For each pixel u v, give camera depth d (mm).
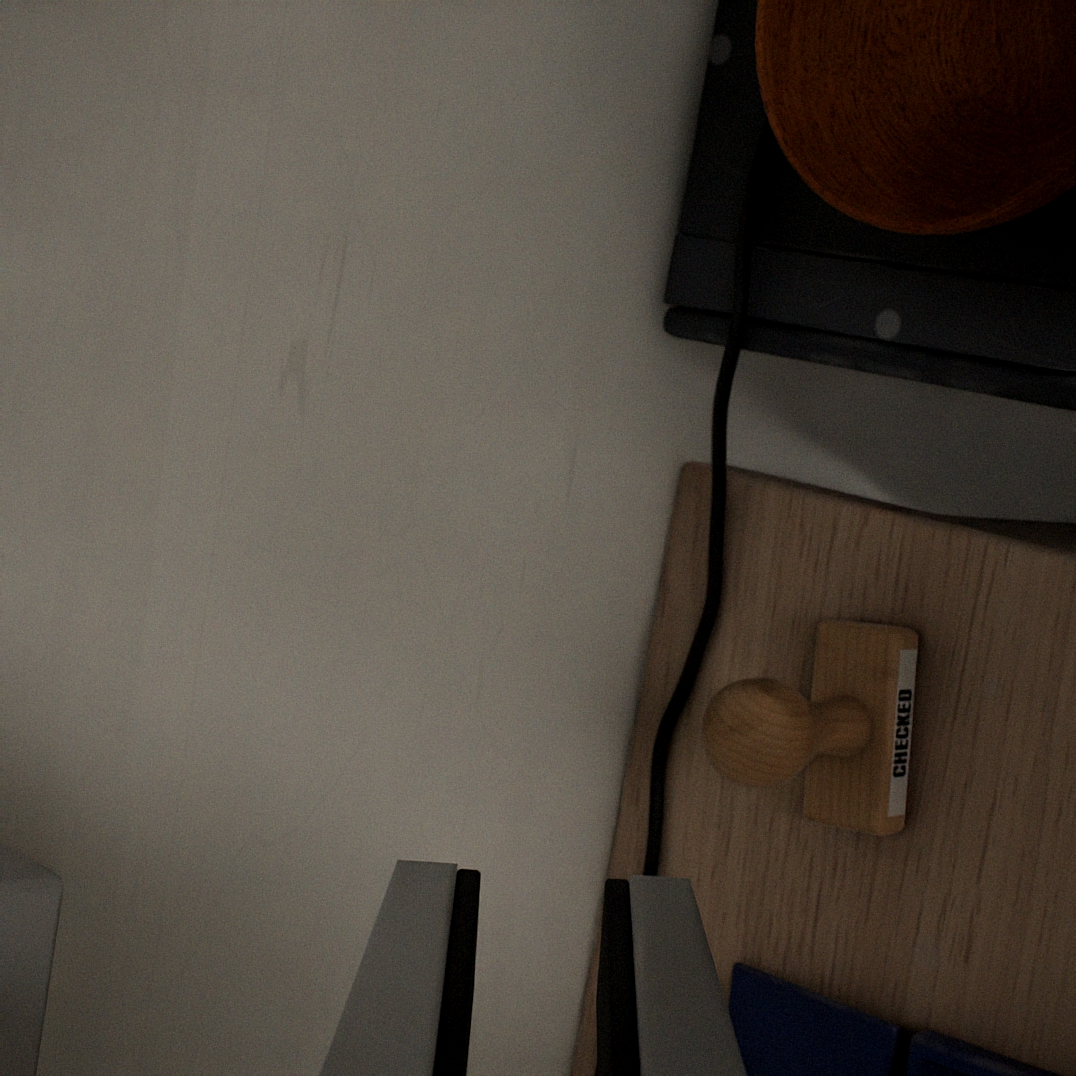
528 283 621
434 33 574
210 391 545
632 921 163
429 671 626
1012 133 554
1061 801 584
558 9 606
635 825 692
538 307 626
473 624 635
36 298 501
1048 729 587
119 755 548
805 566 647
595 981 703
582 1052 706
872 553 630
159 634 549
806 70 568
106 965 560
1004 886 595
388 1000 148
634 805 693
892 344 594
